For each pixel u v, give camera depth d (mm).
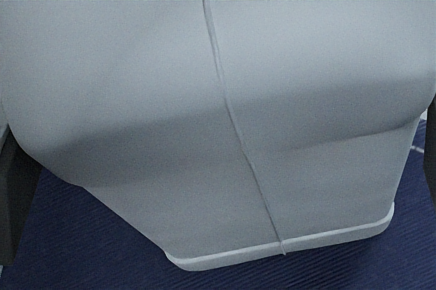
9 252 169
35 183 189
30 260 350
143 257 351
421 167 355
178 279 351
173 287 351
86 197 352
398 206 354
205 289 351
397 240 354
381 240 354
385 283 353
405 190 355
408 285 353
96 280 351
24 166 178
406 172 355
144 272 351
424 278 353
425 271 353
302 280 352
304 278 352
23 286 350
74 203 352
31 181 185
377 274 353
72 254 351
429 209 355
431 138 195
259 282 352
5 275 350
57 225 351
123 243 352
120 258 351
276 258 353
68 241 351
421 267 353
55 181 352
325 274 353
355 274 353
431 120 195
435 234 354
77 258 351
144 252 352
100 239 352
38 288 350
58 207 352
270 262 352
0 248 168
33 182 187
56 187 352
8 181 165
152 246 352
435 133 191
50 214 352
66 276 350
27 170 181
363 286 353
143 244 352
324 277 353
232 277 352
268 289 352
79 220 352
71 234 351
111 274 351
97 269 351
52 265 351
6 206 165
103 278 351
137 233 352
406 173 355
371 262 353
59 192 352
